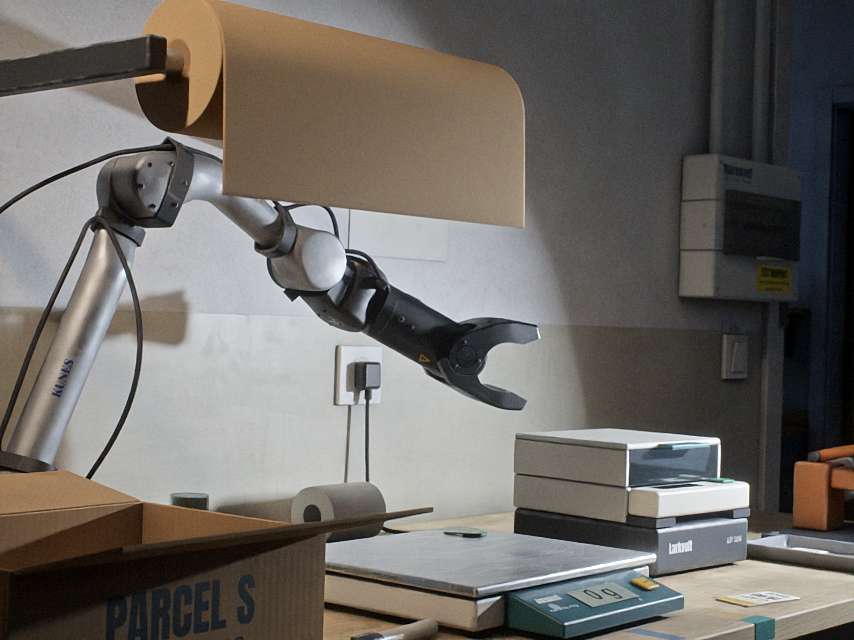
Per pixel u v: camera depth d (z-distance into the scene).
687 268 2.686
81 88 1.735
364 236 2.090
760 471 2.929
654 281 2.644
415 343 1.683
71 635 0.973
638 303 2.608
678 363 2.707
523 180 1.566
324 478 2.042
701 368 2.767
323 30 1.381
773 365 2.942
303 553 1.149
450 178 1.478
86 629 0.983
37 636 0.951
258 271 1.945
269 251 1.586
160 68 1.259
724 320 2.826
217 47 1.264
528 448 1.882
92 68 1.302
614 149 2.544
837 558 1.847
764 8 2.836
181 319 1.851
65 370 1.413
